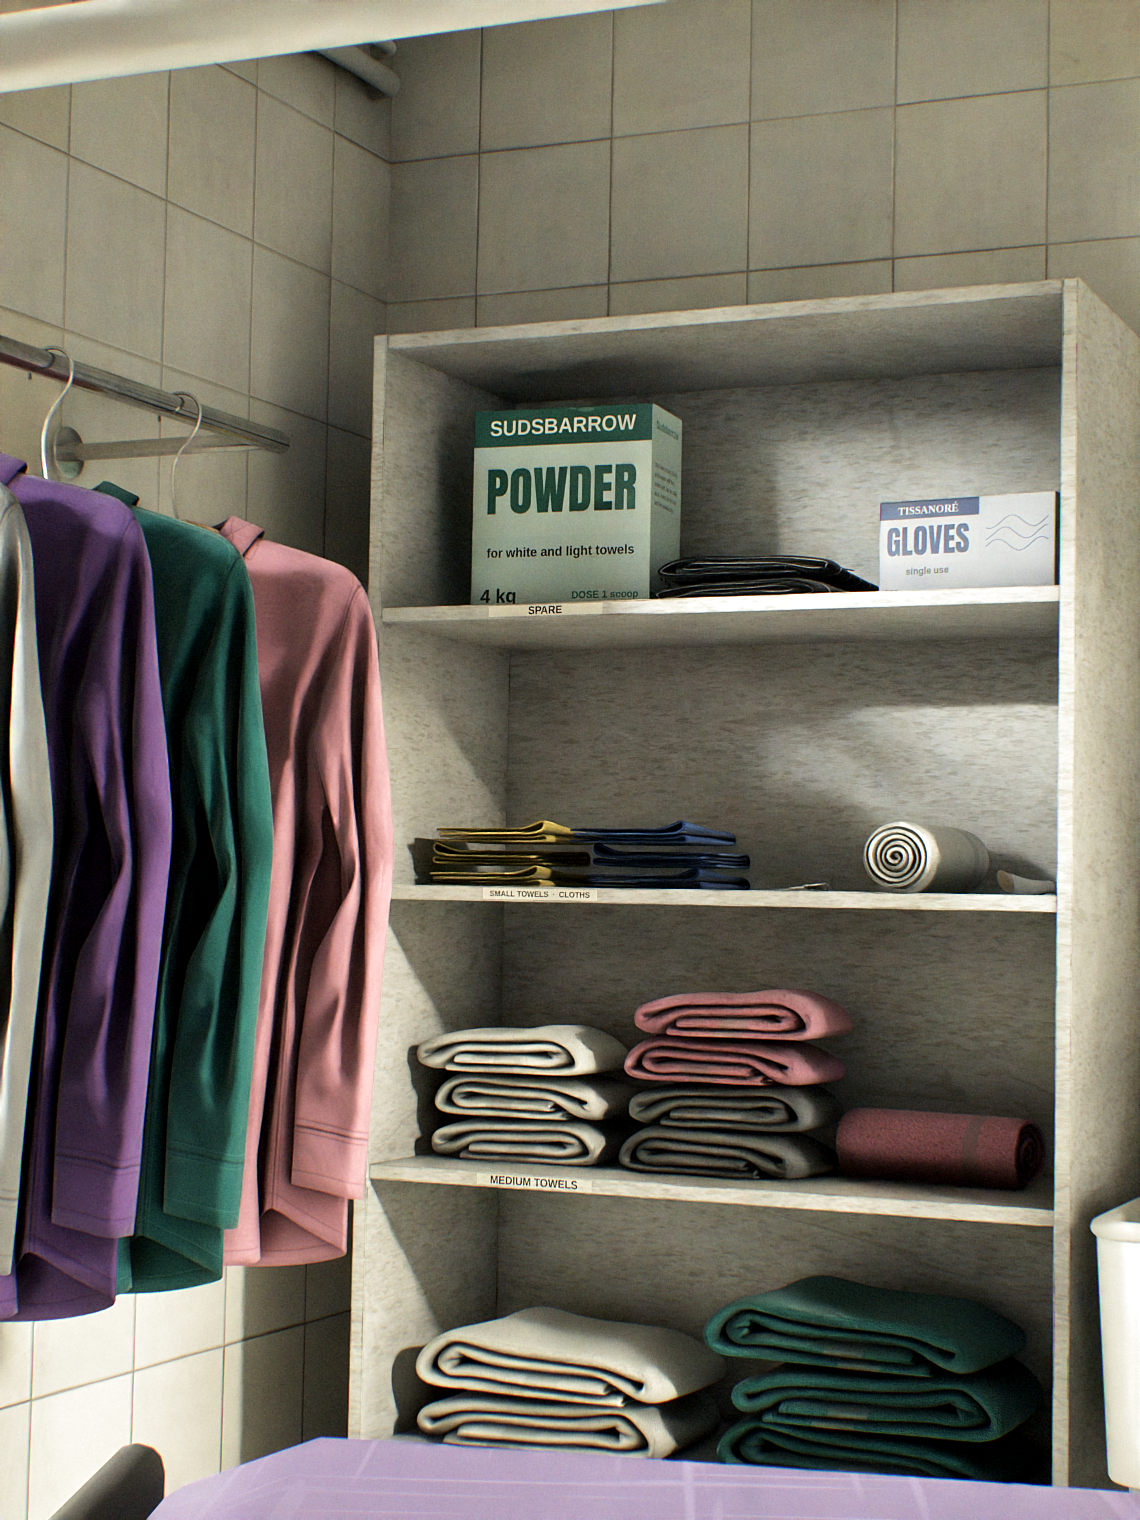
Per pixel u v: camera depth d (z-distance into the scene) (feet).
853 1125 10.018
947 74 10.778
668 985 11.016
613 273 11.361
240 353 10.651
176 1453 10.176
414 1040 10.577
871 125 10.903
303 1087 8.211
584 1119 10.396
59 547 7.160
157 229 10.091
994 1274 10.363
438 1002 10.776
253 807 7.488
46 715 7.169
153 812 7.021
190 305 10.305
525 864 10.368
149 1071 7.719
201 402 10.376
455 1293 10.908
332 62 11.370
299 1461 0.431
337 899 8.333
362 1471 0.423
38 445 9.371
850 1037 10.669
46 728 7.128
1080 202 10.512
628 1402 9.973
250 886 7.504
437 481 10.789
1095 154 10.498
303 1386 11.085
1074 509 9.182
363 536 11.607
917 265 10.783
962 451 10.615
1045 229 10.565
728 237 11.144
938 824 10.566
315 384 11.218
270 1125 8.366
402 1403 10.468
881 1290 10.205
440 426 10.817
